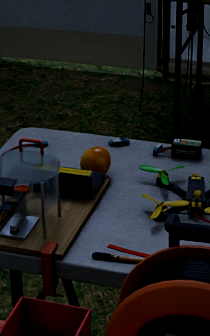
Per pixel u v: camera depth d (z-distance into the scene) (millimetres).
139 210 1910
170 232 1198
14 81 4542
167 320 1216
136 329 1230
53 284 1785
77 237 1825
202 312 1184
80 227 1839
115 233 1833
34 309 1524
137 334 1245
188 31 4318
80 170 1920
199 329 1203
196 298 1183
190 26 4066
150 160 2112
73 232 1814
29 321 1545
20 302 1508
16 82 4529
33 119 4113
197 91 4299
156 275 1273
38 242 1786
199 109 4142
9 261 1796
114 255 1742
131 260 1731
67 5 4466
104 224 1865
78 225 1837
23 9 4565
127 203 1938
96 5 4410
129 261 1734
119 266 1728
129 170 2071
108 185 2006
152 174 2050
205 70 4409
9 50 4740
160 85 4427
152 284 1209
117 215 1895
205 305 1182
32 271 1790
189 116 4086
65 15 4504
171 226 1198
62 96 4341
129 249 1779
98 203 1942
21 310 1520
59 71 4642
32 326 1549
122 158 2126
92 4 4414
